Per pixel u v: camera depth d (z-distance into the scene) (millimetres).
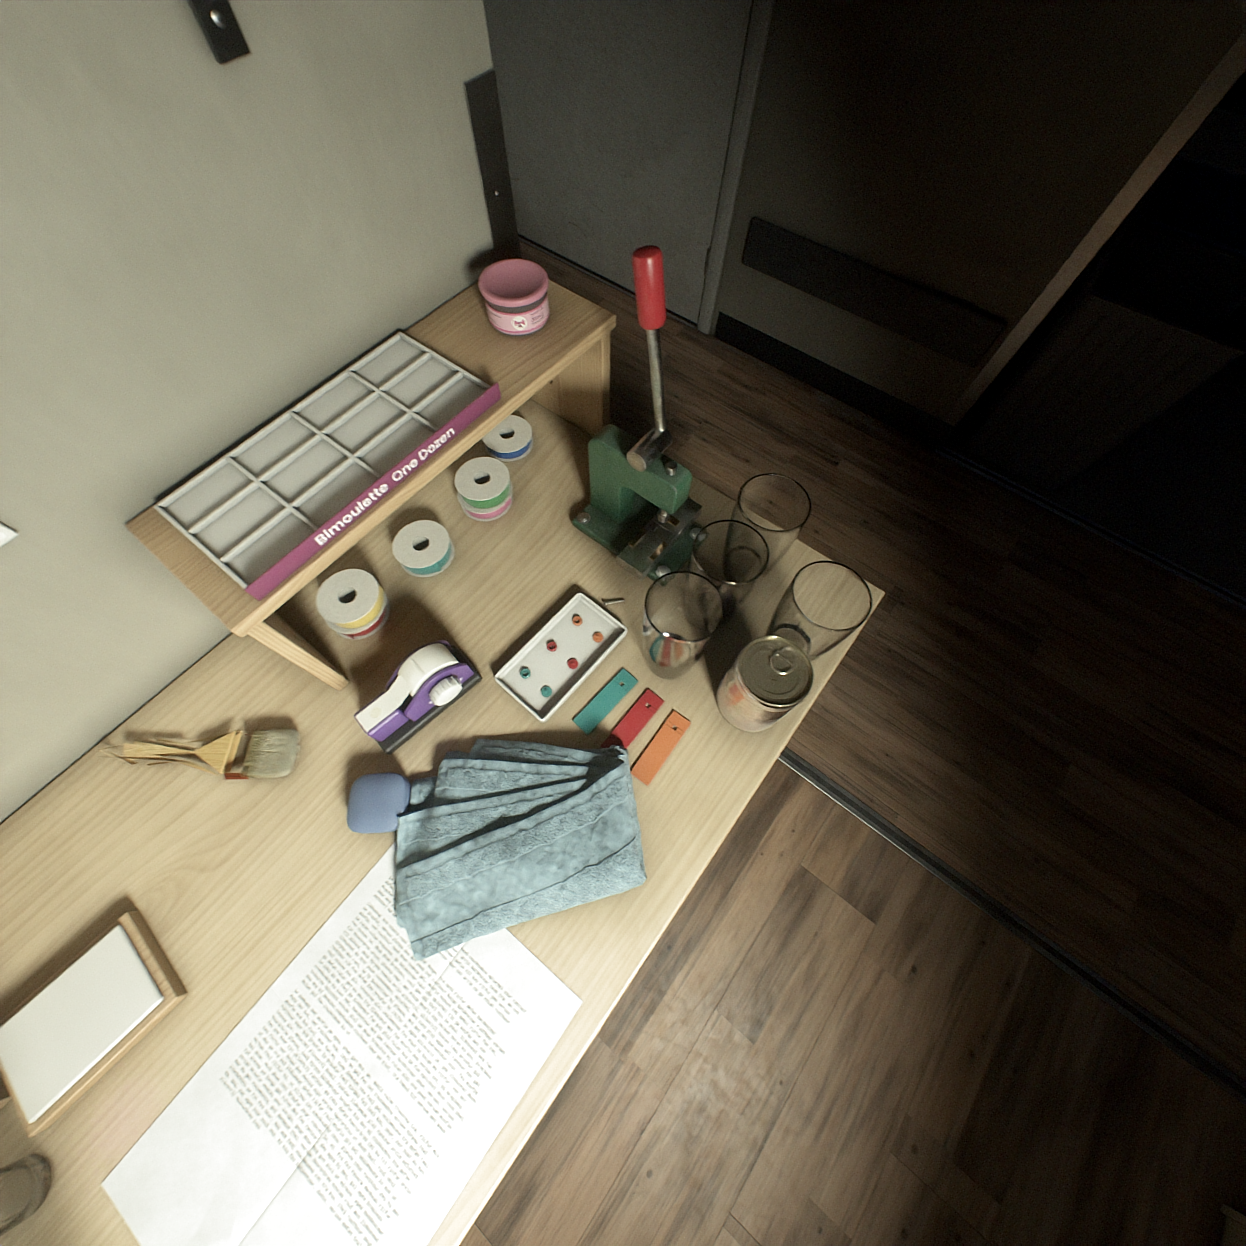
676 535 675
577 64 1644
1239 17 897
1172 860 1239
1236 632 1492
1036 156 1161
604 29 1526
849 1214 982
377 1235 423
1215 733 1368
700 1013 1114
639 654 640
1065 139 1117
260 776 566
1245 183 1490
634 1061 1080
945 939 1171
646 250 421
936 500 1693
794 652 527
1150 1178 1002
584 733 599
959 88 1162
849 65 1249
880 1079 1067
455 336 595
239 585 457
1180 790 1307
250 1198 433
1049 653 1465
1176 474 1738
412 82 466
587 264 2189
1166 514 1668
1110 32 988
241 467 502
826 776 1321
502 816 534
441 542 681
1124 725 1378
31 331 369
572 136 1826
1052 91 1082
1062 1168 1009
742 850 1250
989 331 1436
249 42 372
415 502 739
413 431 529
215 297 443
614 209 1925
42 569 458
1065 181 1160
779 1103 1051
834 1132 1032
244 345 481
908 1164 1012
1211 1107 1047
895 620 1510
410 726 586
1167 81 987
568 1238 969
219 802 567
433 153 515
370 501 487
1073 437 1538
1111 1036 1096
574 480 756
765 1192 995
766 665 522
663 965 1151
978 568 1584
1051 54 1050
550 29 1621
